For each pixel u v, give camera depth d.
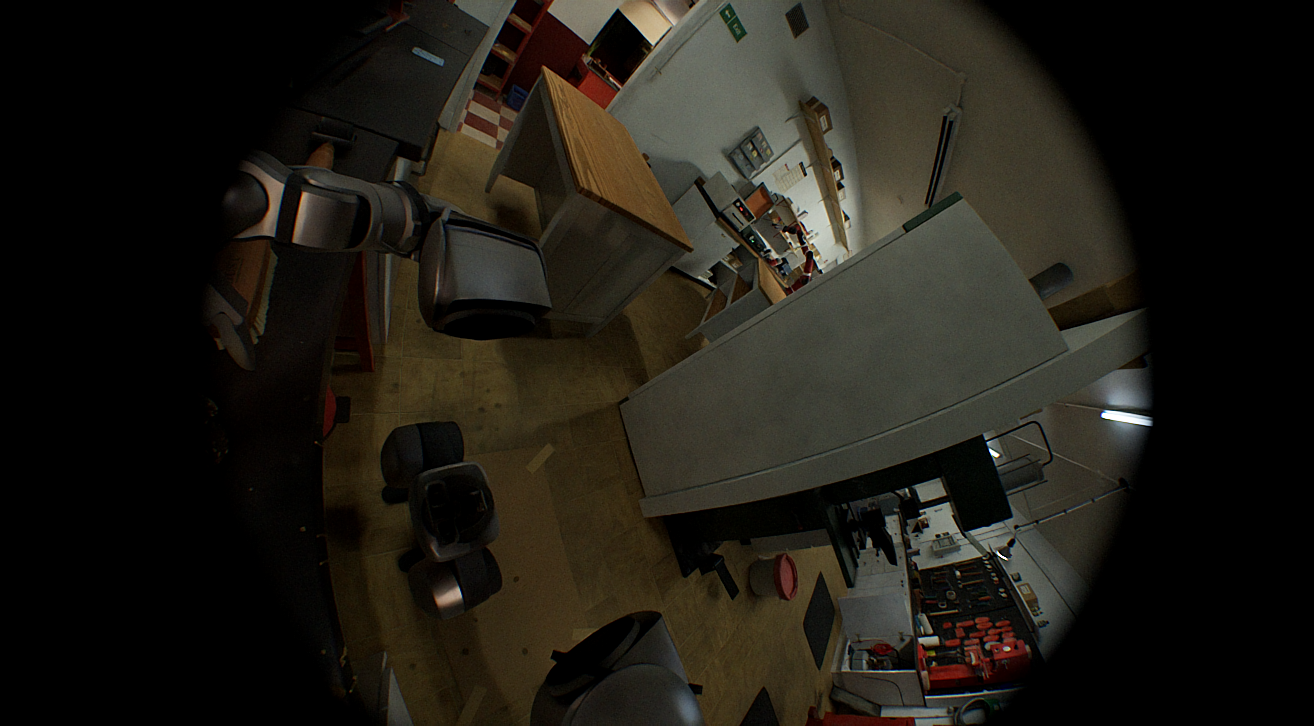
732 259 3.444
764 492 0.957
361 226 0.150
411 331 0.916
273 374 0.138
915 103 1.340
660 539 1.365
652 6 3.365
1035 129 0.660
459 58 0.534
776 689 1.310
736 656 1.273
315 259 0.190
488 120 1.858
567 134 0.813
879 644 1.862
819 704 1.480
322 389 0.175
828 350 0.885
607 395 1.586
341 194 0.113
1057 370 0.429
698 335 2.891
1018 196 1.011
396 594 0.534
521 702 0.581
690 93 1.847
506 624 0.704
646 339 2.147
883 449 0.720
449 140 1.439
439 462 0.342
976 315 0.598
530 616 0.771
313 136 0.189
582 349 1.603
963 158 1.276
